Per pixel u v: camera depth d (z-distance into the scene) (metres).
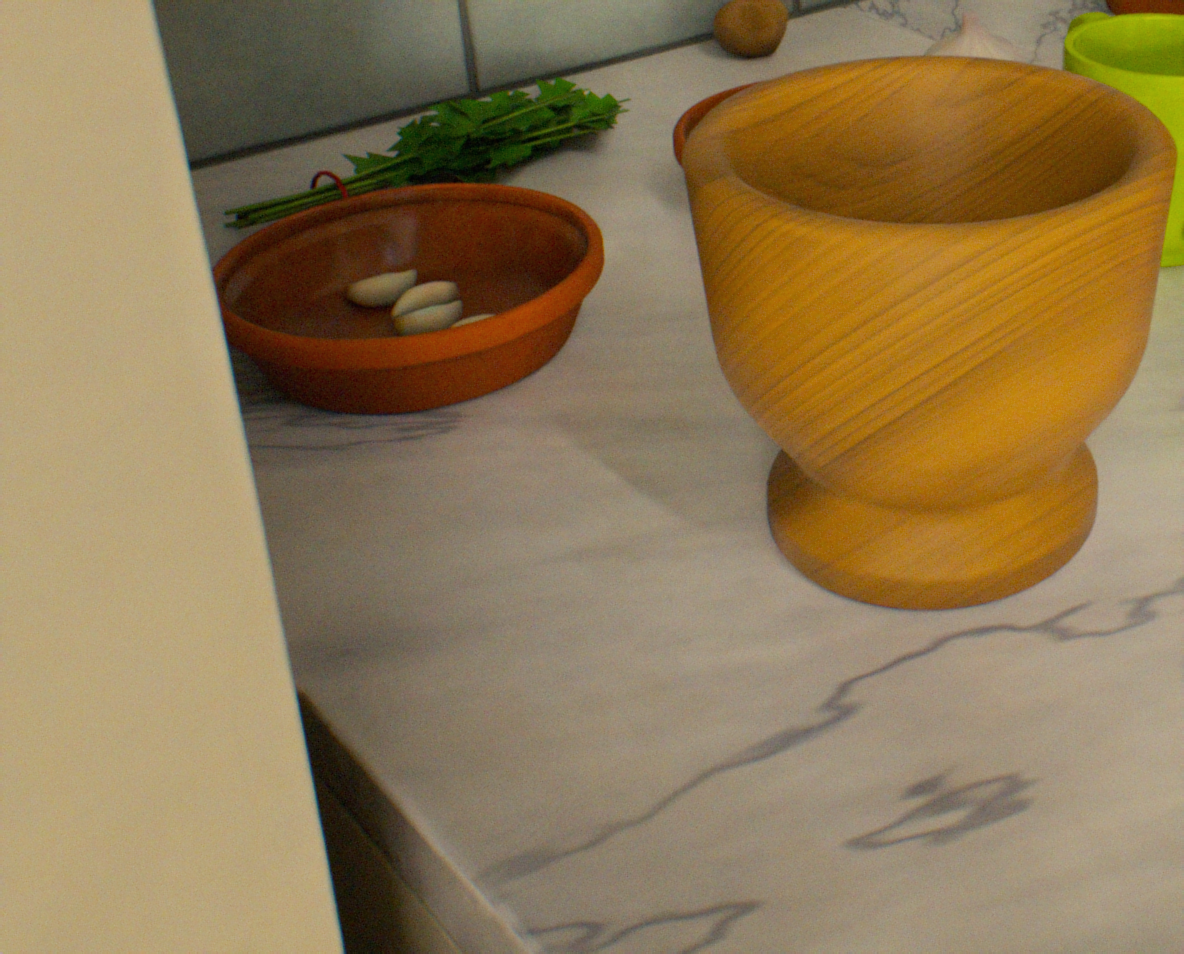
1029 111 0.474
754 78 0.814
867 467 0.401
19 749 0.240
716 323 0.413
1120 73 0.583
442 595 0.432
